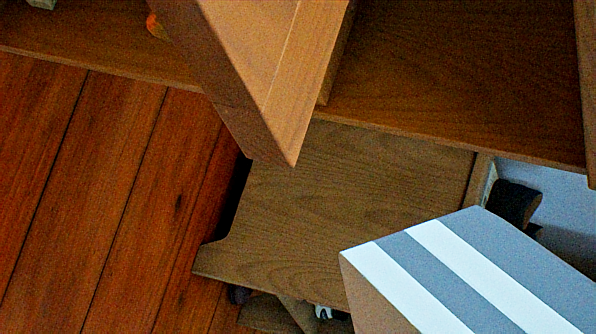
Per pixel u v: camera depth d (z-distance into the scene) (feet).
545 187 9.498
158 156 8.118
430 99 5.172
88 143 7.261
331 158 9.032
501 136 5.072
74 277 7.432
